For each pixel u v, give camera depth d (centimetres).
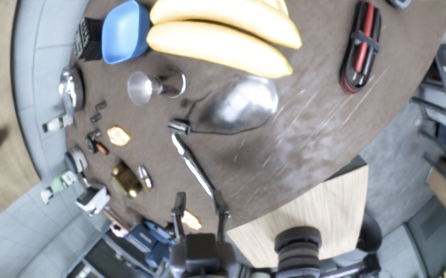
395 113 13.6
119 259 104.8
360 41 11.3
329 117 18.0
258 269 186.9
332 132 18.5
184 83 22.1
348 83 14.4
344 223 41.2
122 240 130.3
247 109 21.0
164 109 25.1
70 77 28.8
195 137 25.3
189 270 8.0
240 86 20.3
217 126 23.2
